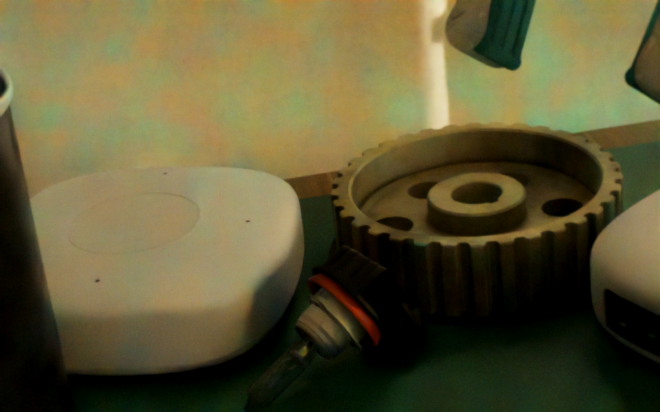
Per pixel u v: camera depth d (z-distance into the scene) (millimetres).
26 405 359
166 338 433
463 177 507
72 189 509
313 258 511
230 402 431
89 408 436
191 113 1015
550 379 424
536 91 1051
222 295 434
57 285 444
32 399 361
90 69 988
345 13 1001
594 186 502
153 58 992
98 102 1000
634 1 1033
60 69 984
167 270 444
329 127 1037
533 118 1060
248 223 469
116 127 1010
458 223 483
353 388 431
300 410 423
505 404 415
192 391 439
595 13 1032
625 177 545
